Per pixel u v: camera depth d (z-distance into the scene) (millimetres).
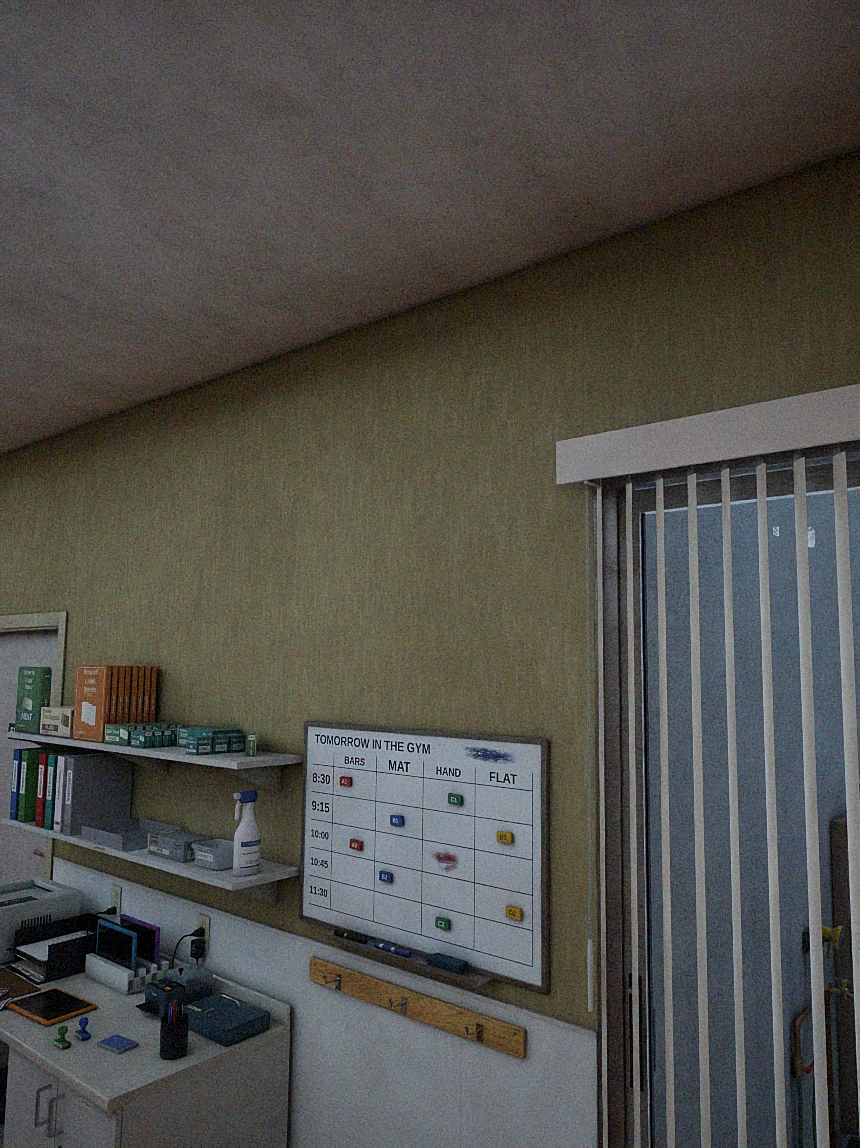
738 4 1409
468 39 1495
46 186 1973
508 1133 2120
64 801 3244
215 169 1897
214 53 1538
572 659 2133
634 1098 1857
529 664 2216
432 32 1480
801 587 1723
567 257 2254
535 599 2222
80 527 3870
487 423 2380
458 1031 2228
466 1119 2205
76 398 3543
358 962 2502
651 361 2065
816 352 1812
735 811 1756
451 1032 2243
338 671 2681
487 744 2265
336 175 1914
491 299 2411
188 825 3125
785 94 1627
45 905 3264
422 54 1533
